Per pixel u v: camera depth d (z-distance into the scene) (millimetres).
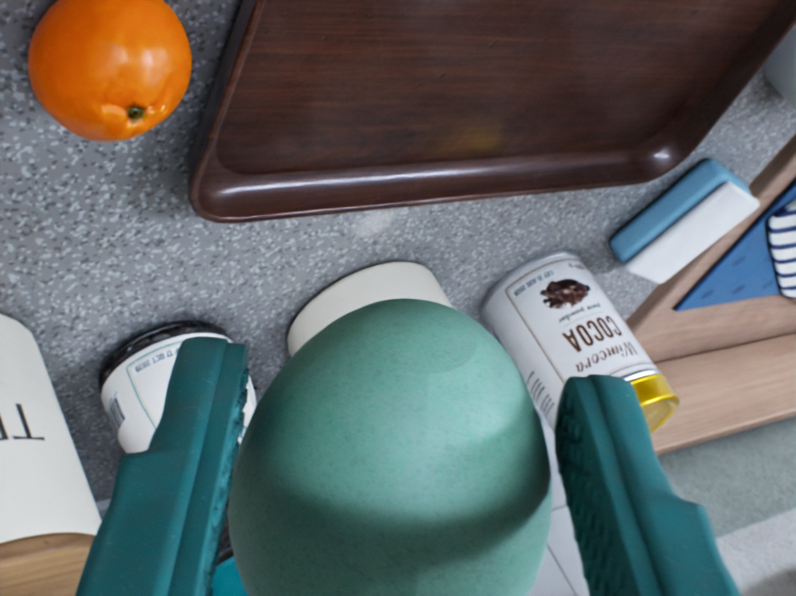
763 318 1112
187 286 570
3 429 465
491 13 494
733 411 1066
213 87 447
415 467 163
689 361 1090
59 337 554
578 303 713
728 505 1007
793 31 622
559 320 708
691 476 1012
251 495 178
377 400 164
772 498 1040
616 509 152
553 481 921
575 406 179
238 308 611
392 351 167
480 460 167
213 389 165
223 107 438
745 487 1034
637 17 549
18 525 439
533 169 616
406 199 561
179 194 505
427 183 573
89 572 128
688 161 719
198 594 132
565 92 575
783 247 943
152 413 561
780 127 741
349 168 541
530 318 717
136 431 566
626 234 747
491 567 173
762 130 732
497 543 172
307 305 638
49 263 503
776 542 1001
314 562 170
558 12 516
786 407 1108
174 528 136
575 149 628
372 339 169
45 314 533
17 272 497
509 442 171
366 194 549
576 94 581
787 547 1003
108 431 657
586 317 708
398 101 515
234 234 551
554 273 725
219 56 445
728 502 1009
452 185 581
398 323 170
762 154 763
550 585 847
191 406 161
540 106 575
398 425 163
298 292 626
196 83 451
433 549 167
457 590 171
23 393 487
